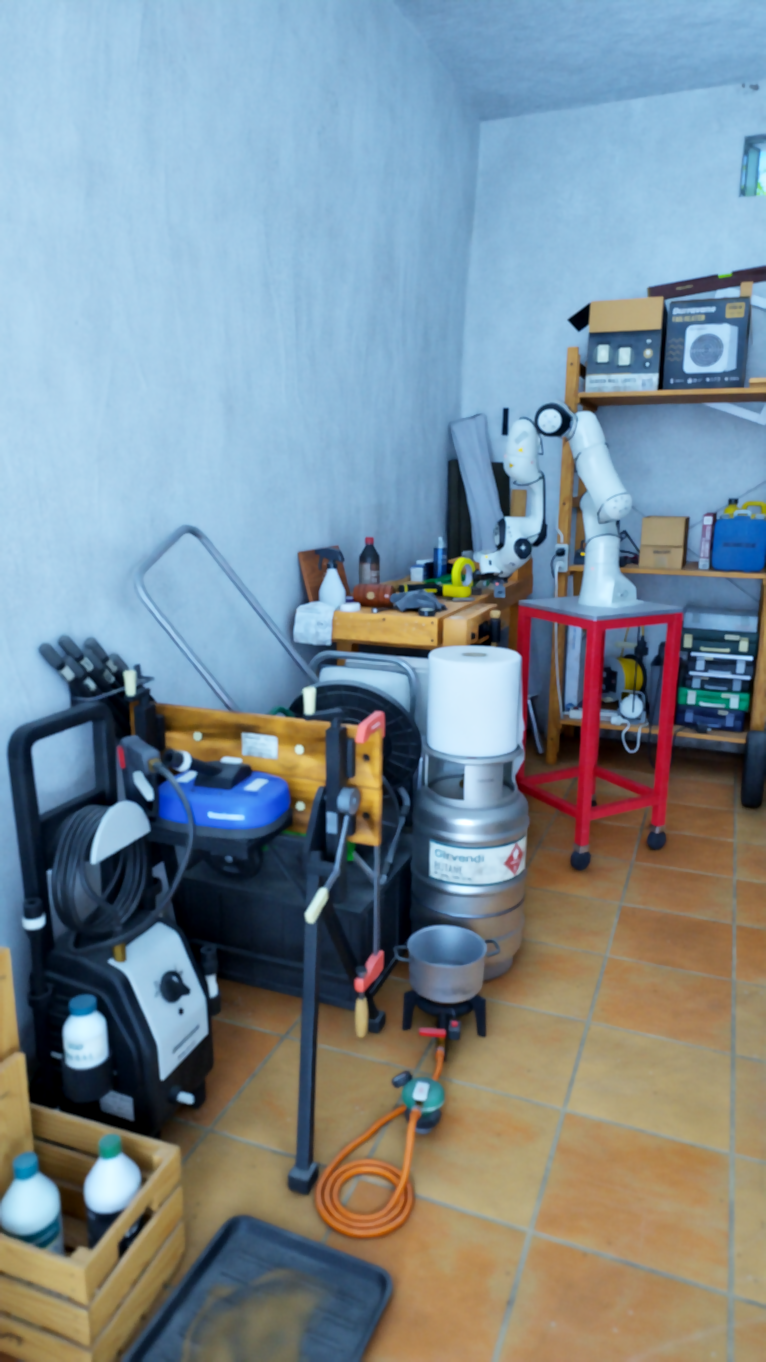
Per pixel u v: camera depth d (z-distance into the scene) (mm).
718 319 3424
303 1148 1612
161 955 1682
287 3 2398
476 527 4119
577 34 3204
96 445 1896
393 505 3566
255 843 1704
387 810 2099
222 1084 1877
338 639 2869
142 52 1900
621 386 3601
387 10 2969
